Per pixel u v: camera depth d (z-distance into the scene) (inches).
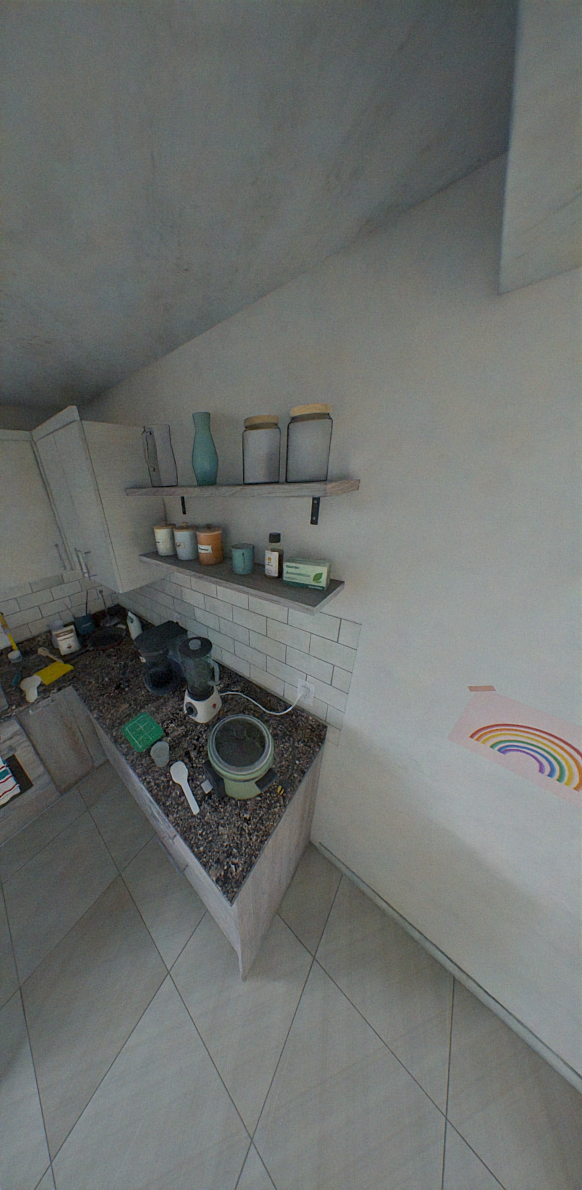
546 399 17.69
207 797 35.50
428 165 16.15
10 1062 37.05
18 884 53.70
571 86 7.81
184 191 16.80
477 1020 38.00
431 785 33.22
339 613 33.74
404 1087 34.17
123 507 45.18
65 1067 36.51
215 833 31.86
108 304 26.93
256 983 41.74
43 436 47.70
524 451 19.08
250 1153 31.31
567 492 18.41
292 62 11.79
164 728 45.77
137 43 11.03
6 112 12.82
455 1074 34.72
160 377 40.81
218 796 34.02
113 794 68.30
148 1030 38.67
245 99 12.86
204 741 43.09
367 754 38.51
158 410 43.64
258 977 42.23
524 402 18.35
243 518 39.17
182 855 44.35
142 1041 37.93
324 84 12.52
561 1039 33.03
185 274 23.59
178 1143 31.97
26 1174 30.94
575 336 16.21
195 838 31.52
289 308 25.98
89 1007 40.61
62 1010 40.50
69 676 59.66
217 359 33.17
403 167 16.18
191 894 51.08
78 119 13.22
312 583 29.76
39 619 72.18
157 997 41.10
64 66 11.53
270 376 29.46
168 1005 40.43
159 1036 38.20
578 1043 31.69
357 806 43.71
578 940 27.79
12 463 50.48
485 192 16.61
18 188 16.09
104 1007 40.54
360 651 33.56
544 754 24.26
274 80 12.30
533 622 21.83
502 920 32.94
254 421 26.12
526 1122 31.98
